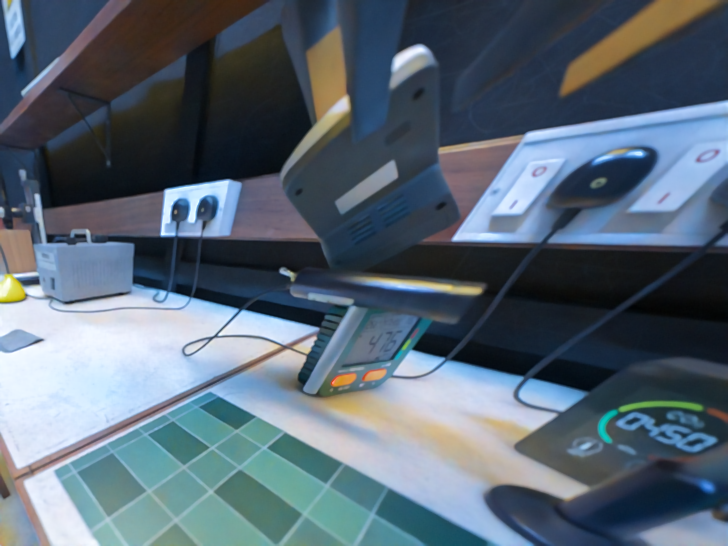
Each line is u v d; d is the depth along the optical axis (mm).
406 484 193
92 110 766
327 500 181
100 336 463
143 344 430
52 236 1308
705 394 152
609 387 179
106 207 808
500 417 262
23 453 222
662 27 107
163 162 677
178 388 311
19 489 192
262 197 457
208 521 168
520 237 255
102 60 539
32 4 867
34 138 998
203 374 341
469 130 319
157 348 416
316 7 168
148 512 173
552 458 204
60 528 166
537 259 313
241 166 534
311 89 189
